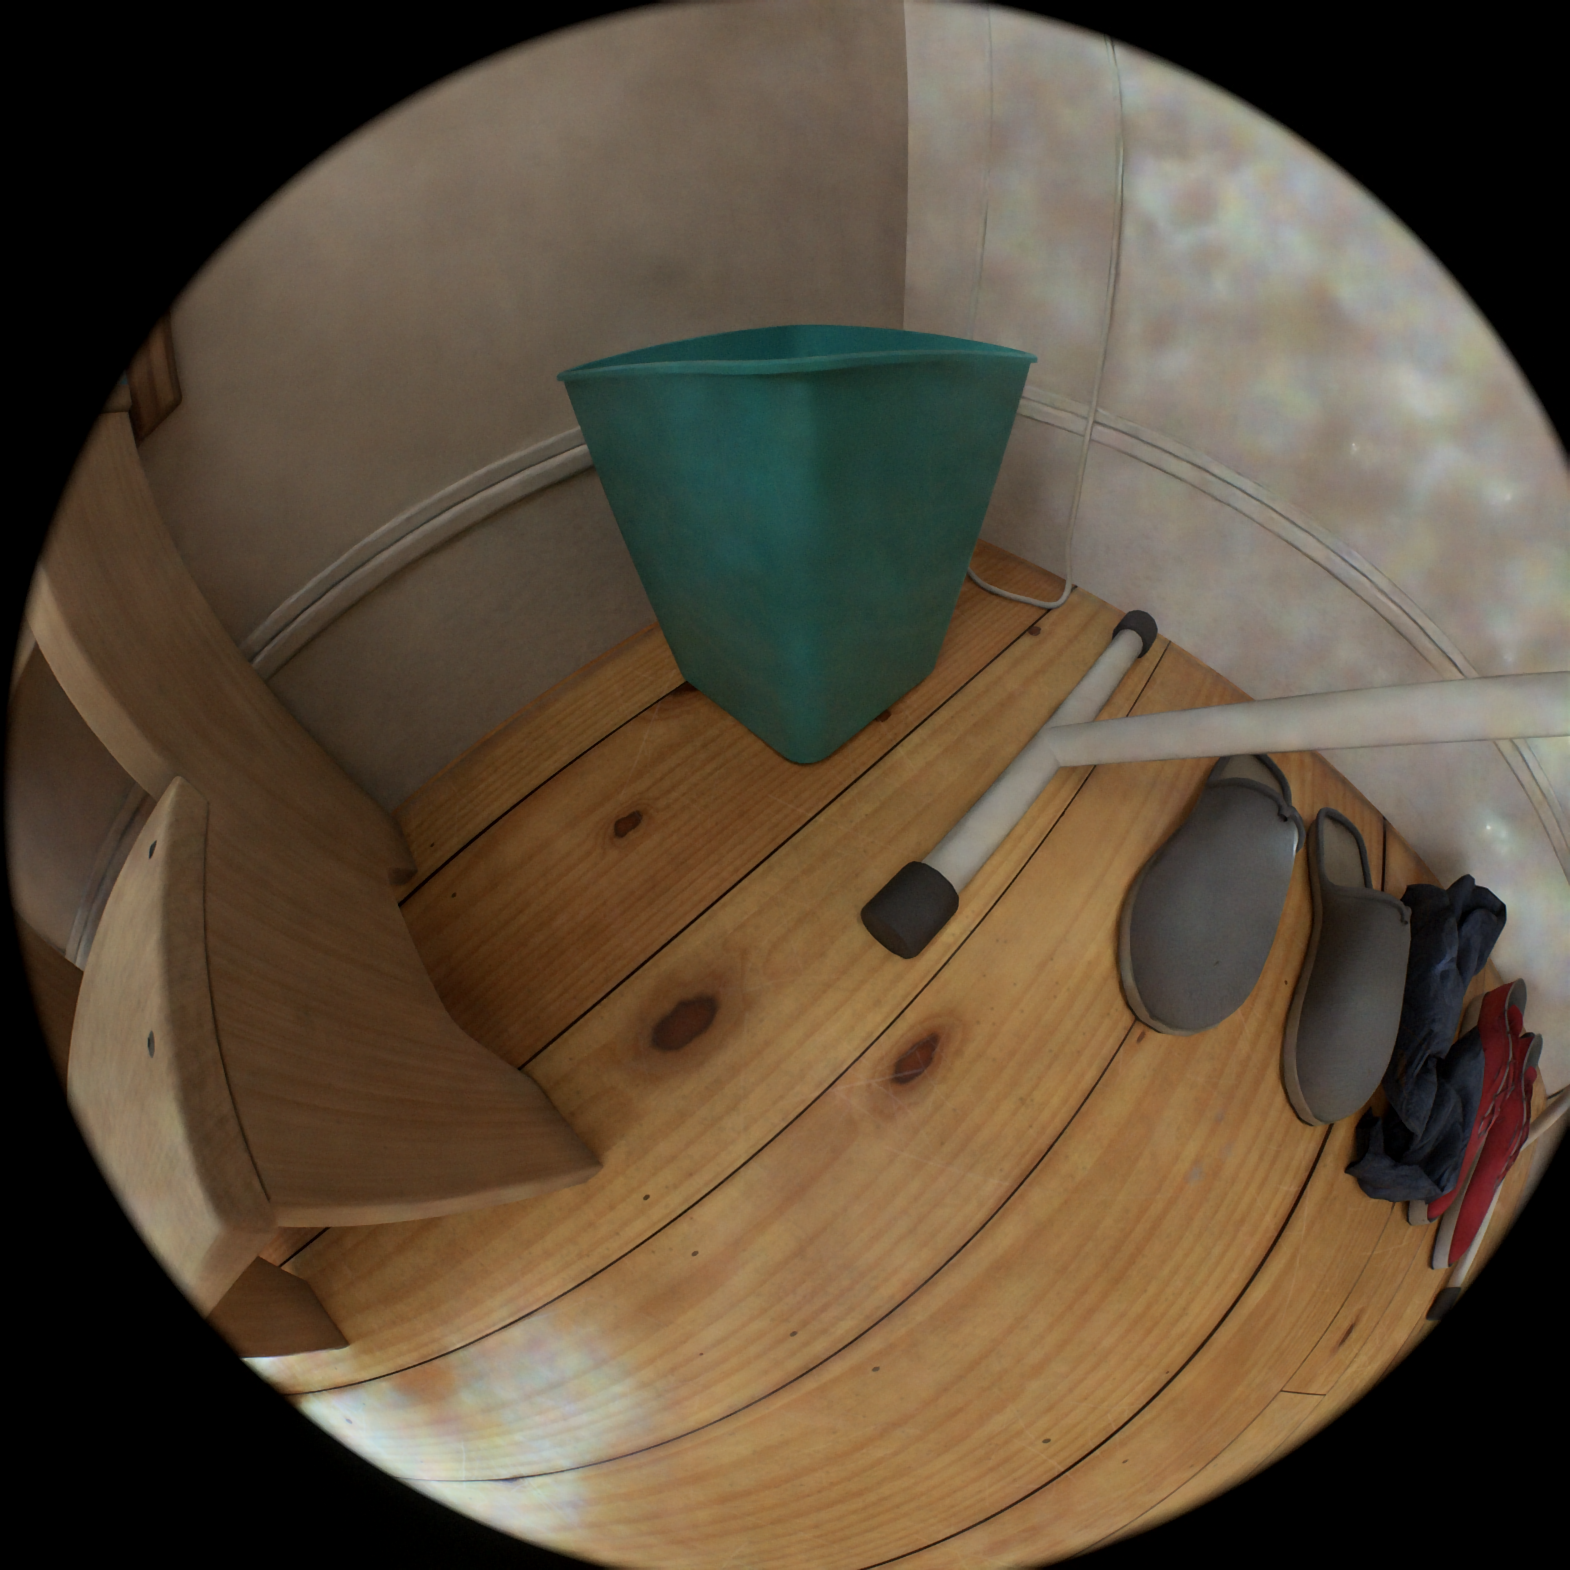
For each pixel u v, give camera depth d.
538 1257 0.149
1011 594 0.426
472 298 0.138
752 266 0.237
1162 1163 0.174
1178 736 0.213
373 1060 0.104
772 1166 0.191
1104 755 0.258
